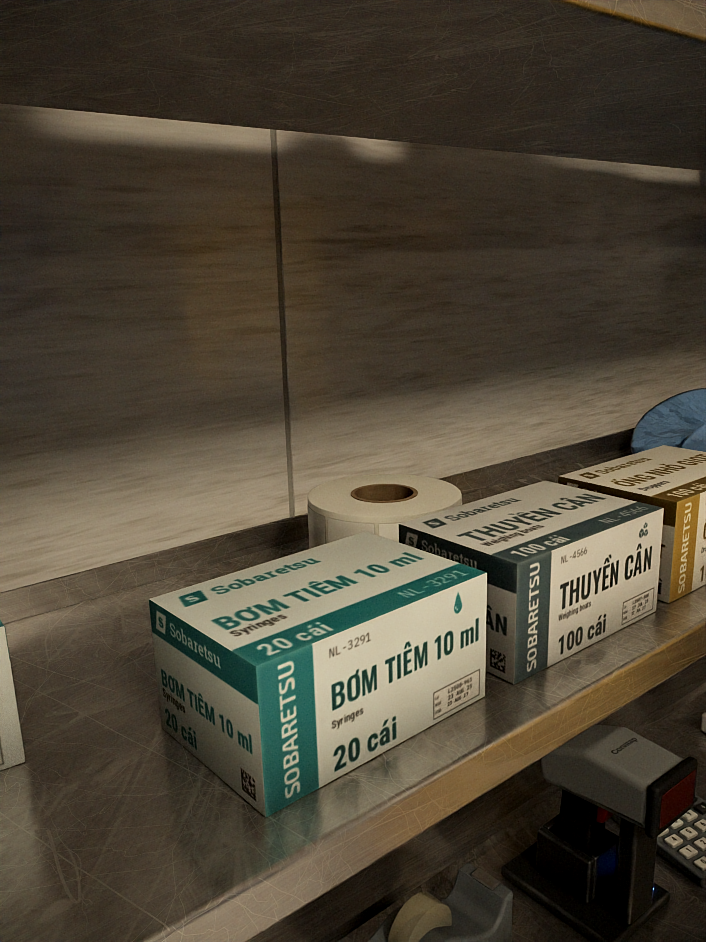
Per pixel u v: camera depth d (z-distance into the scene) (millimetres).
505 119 523
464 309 794
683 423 850
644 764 691
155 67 363
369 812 306
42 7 277
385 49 344
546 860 780
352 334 711
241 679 297
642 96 462
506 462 753
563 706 378
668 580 478
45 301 539
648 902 738
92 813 310
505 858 828
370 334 724
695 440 748
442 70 385
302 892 289
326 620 322
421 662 348
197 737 337
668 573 477
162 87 402
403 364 756
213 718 322
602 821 740
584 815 746
